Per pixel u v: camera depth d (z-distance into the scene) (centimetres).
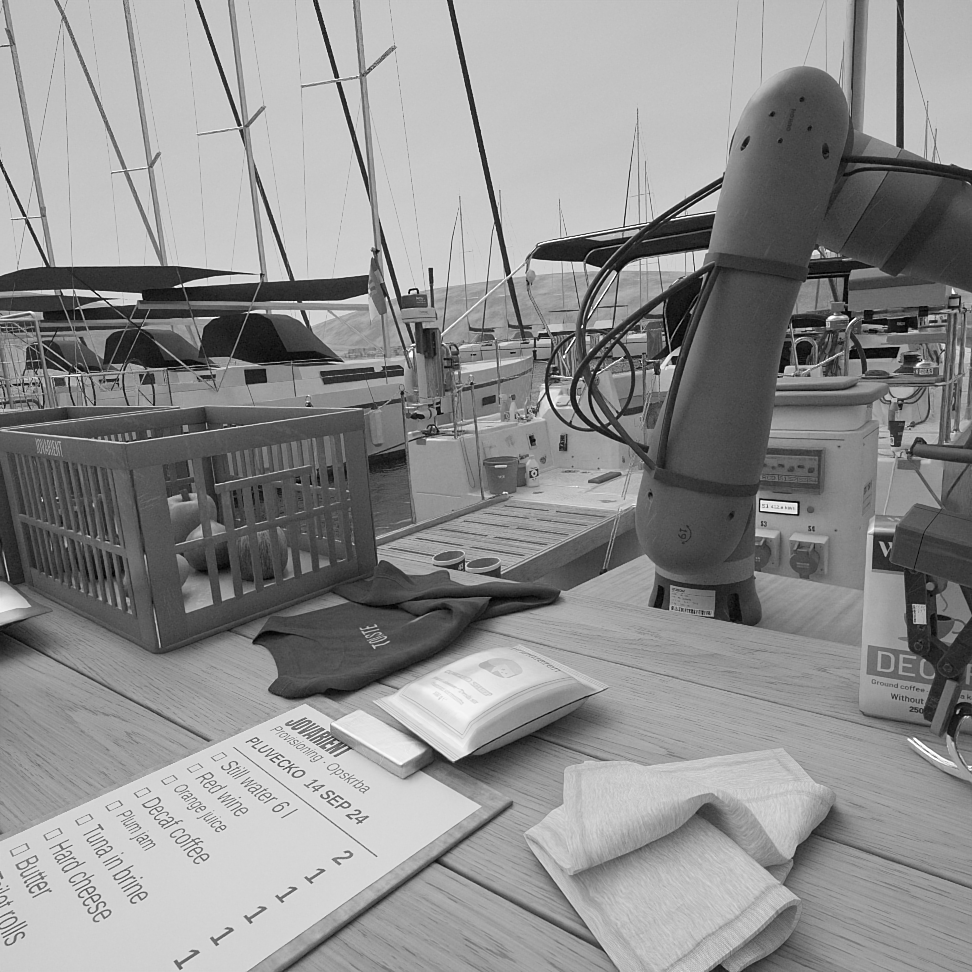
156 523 71.2
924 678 50.6
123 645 76.0
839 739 50.6
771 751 49.1
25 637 80.1
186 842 43.6
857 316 373.4
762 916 33.5
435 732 50.6
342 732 53.1
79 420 101.6
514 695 51.8
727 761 48.3
